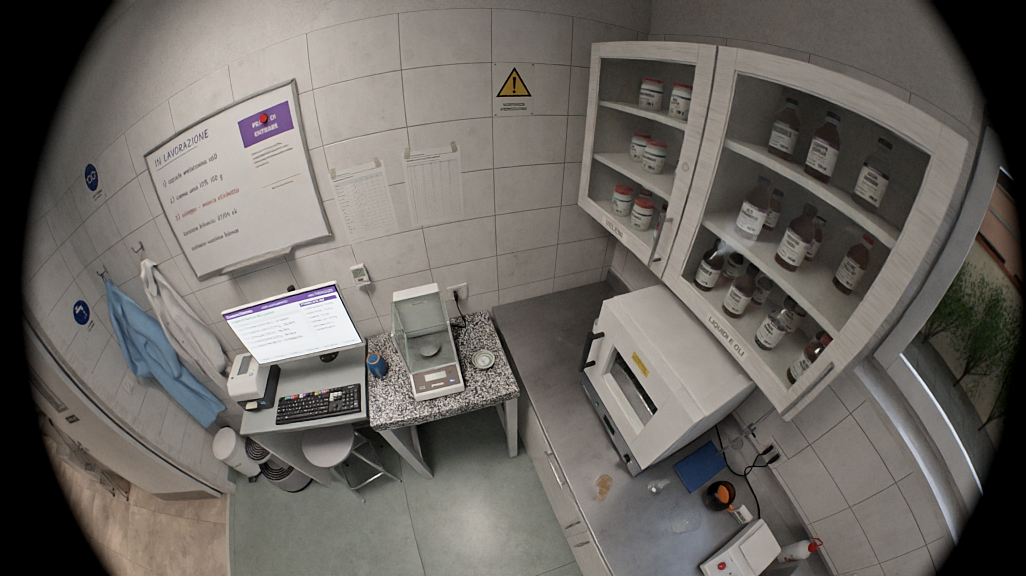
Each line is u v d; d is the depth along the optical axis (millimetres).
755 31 467
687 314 812
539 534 1346
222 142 573
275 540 1023
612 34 828
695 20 633
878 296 239
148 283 590
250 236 815
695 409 578
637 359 742
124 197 393
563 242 1409
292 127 678
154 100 315
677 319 796
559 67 878
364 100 741
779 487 657
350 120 762
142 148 370
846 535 332
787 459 652
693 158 580
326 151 790
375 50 649
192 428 1013
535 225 1293
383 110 787
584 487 844
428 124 875
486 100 888
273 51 497
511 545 1292
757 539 528
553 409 1081
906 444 238
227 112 526
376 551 1168
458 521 1390
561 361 1256
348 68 652
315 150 770
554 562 1209
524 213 1236
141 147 365
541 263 1444
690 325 777
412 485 1539
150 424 650
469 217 1159
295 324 892
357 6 530
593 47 761
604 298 1568
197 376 1015
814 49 335
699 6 585
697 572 556
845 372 476
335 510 1314
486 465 1685
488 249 1288
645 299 862
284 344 920
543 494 1543
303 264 994
